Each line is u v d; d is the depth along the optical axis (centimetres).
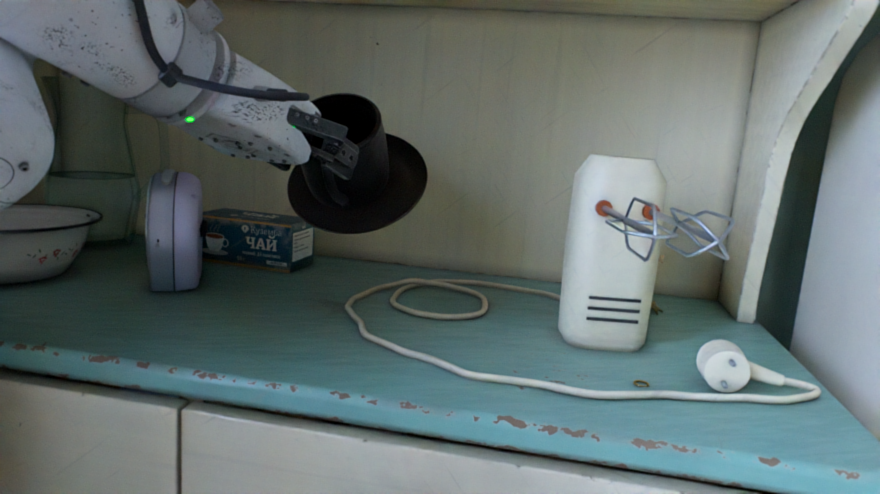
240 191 92.4
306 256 83.9
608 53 79.8
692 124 79.3
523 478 44.1
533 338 62.1
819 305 70.5
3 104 32.8
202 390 48.7
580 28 80.0
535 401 47.7
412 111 85.7
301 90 88.1
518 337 62.1
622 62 79.7
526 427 44.3
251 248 80.9
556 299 77.0
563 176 83.4
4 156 33.3
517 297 76.8
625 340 59.5
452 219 87.2
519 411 45.8
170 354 51.5
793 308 83.8
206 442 48.5
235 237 81.2
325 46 86.5
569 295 60.3
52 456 51.5
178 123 44.5
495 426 44.7
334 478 47.0
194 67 41.5
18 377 51.9
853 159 66.1
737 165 79.2
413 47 84.3
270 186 91.4
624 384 52.3
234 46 88.9
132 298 65.3
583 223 58.3
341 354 54.2
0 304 60.5
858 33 53.5
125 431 49.8
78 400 50.1
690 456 42.4
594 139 81.9
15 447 52.1
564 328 61.2
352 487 46.8
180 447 49.7
